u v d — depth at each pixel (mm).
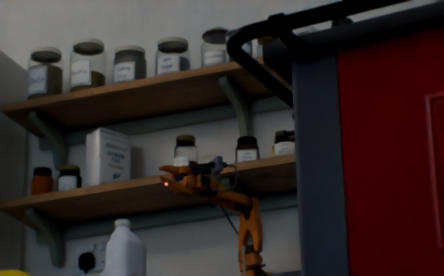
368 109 1639
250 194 3668
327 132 1655
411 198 1572
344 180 1623
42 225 3784
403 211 1571
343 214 1607
